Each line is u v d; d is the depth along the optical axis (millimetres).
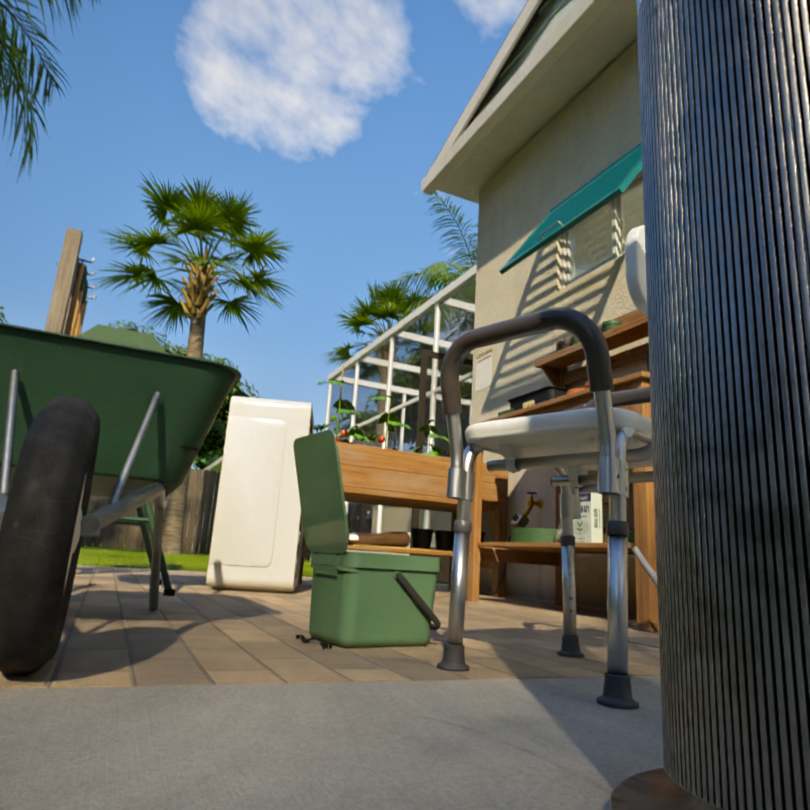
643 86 564
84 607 1681
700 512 415
